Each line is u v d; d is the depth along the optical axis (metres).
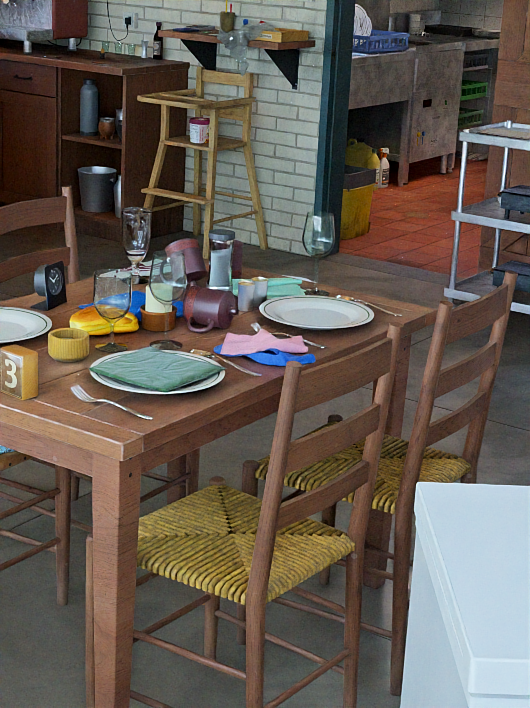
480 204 5.942
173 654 3.219
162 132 6.839
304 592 2.935
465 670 1.639
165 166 7.198
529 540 1.921
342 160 6.991
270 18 6.845
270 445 4.512
